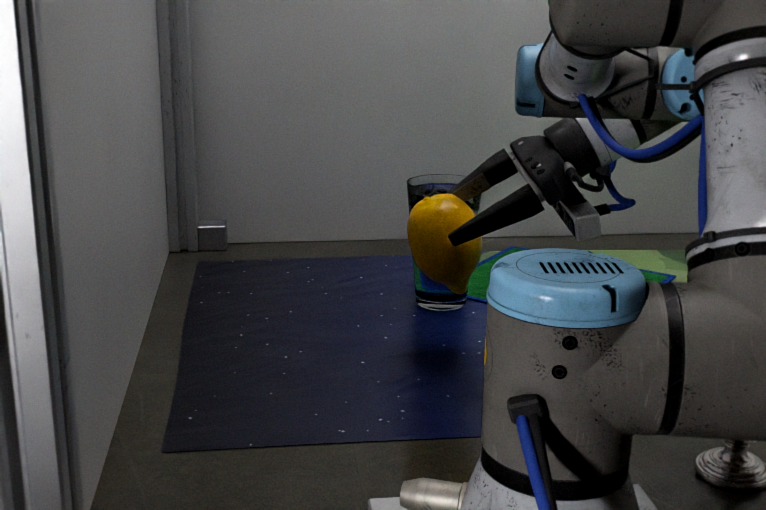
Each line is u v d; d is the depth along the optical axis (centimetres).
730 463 75.5
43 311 40.4
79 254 68.9
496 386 55.3
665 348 52.0
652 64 79.1
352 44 132.7
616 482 55.7
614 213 144.8
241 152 135.2
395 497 69.8
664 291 54.4
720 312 52.8
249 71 132.1
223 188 136.4
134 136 100.4
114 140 86.6
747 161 56.2
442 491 60.8
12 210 39.0
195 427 83.3
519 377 53.6
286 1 130.0
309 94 134.0
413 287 120.4
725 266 54.3
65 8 66.1
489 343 55.7
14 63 37.4
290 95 133.7
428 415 86.1
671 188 144.8
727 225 55.6
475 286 120.2
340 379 93.3
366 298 116.2
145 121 110.2
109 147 83.7
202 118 133.1
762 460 79.1
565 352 52.0
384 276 124.5
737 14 58.3
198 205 136.6
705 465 76.2
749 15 57.9
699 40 60.6
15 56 37.3
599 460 54.2
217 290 118.4
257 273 125.1
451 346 101.8
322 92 134.1
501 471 56.1
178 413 85.9
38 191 39.5
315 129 135.5
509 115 138.4
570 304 51.3
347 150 137.0
